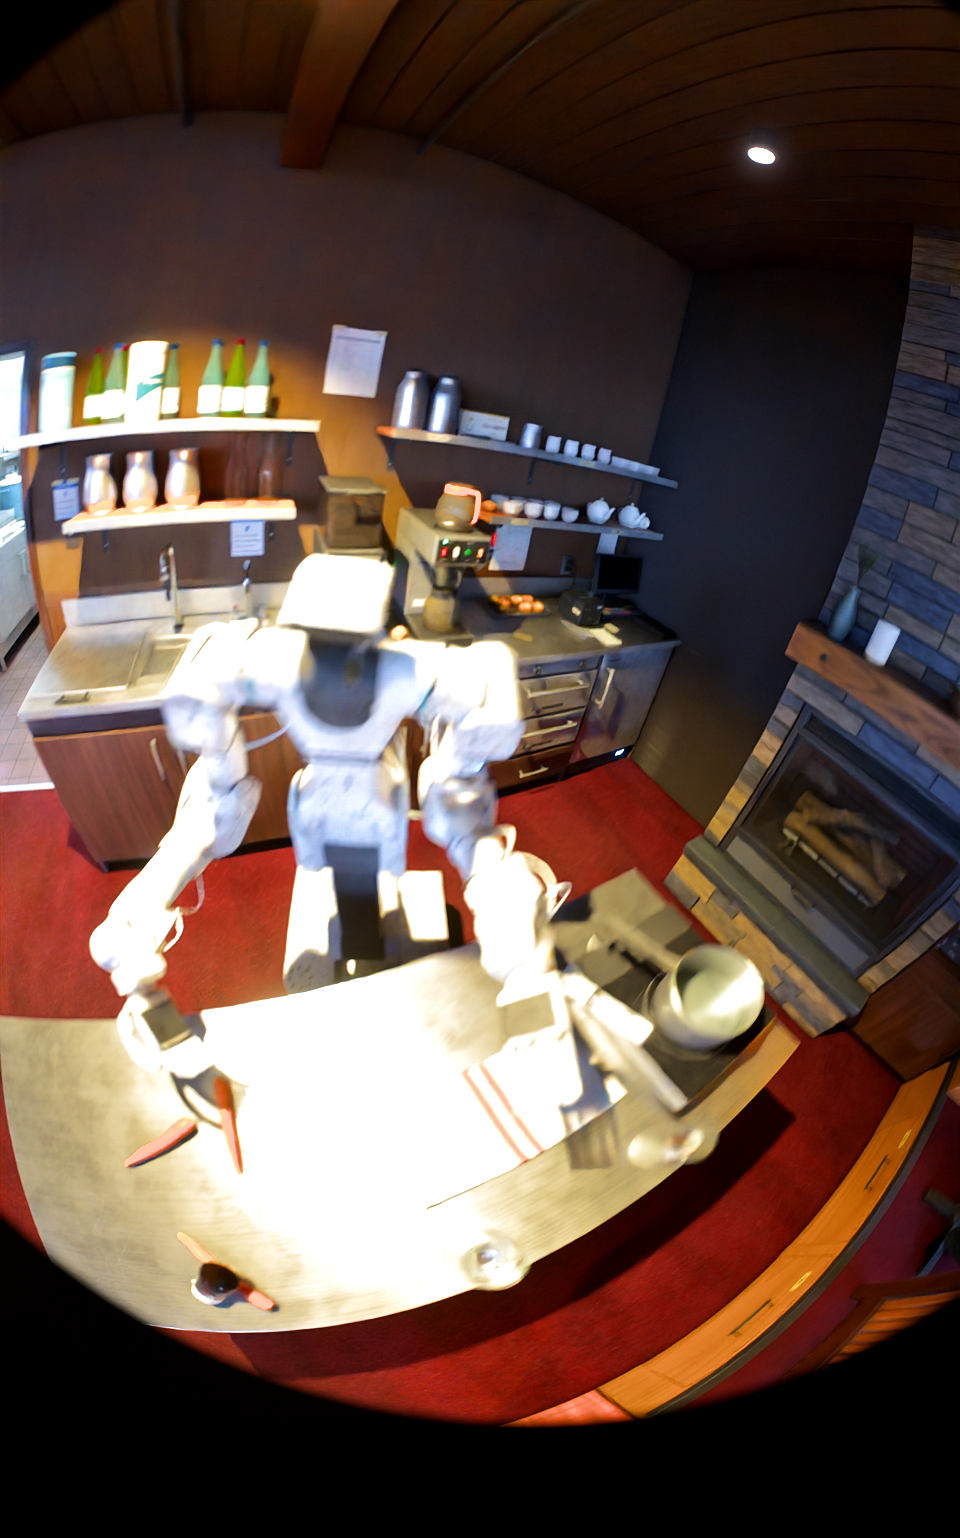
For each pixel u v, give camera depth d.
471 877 0.653
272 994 1.152
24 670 1.973
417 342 1.575
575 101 0.735
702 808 2.430
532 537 2.391
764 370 1.801
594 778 2.661
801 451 1.743
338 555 1.446
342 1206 0.271
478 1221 0.295
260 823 1.585
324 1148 0.355
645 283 1.889
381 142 0.966
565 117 0.837
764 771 1.643
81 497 1.119
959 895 0.930
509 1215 0.311
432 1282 0.177
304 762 1.573
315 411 1.520
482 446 1.709
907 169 0.478
